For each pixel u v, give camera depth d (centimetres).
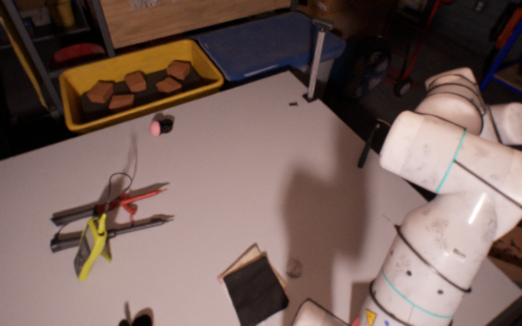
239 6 243.9
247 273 99.8
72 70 202.8
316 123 152.6
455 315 92.5
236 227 113.3
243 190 124.8
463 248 41.4
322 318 55.6
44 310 94.2
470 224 42.0
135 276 101.2
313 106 161.8
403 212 117.3
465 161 42.4
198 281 100.0
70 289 98.4
